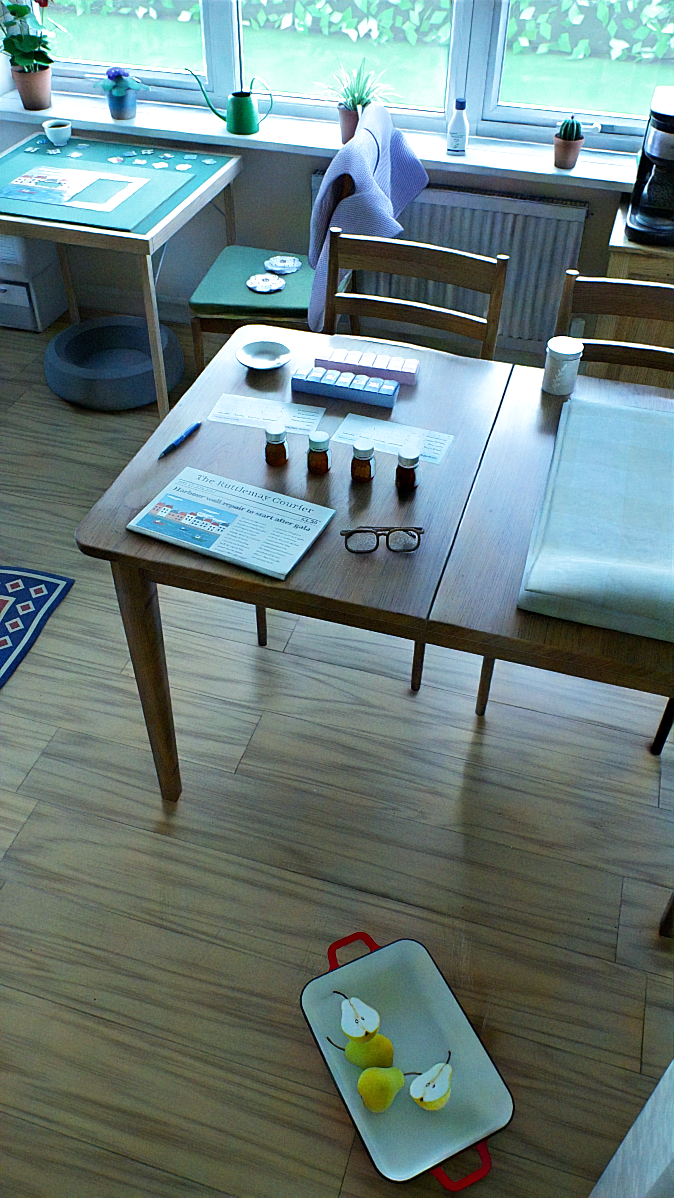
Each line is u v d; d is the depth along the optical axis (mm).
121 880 1938
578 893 1926
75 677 2342
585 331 3248
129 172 2937
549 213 2949
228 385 1911
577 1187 1542
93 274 3682
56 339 3305
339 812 2063
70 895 1913
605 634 1404
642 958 1827
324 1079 1660
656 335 2749
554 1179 1550
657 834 2030
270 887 1930
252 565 1498
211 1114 1617
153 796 2089
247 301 2805
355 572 1500
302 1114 1618
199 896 1914
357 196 2458
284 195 3252
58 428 3150
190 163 3017
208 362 3477
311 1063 1679
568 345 1856
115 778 2123
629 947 1843
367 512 1613
